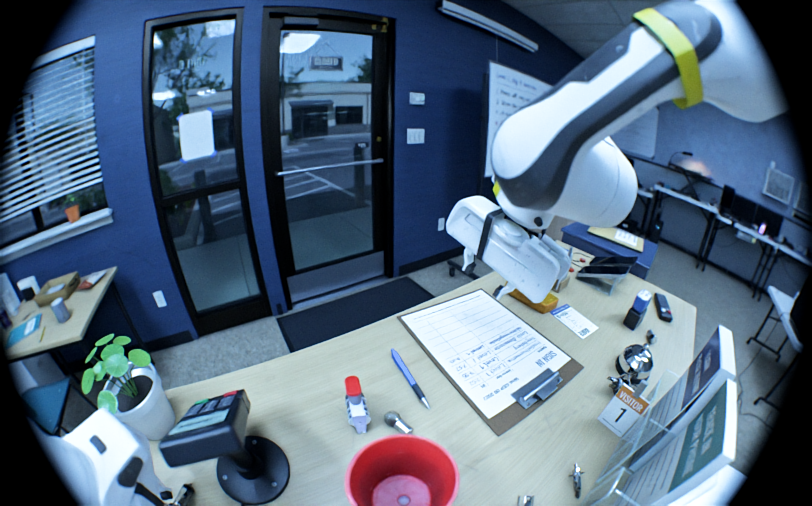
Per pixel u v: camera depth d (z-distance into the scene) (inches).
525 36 95.11
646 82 4.42
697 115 93.75
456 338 20.40
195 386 14.21
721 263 98.82
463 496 9.79
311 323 76.41
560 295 25.36
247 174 60.74
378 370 17.73
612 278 27.92
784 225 53.76
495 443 12.49
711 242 95.07
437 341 20.14
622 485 8.09
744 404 28.79
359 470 8.91
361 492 8.66
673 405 7.92
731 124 74.34
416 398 15.70
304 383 16.24
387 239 94.71
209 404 9.31
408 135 82.92
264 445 11.47
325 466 11.19
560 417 13.37
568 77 6.84
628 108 5.27
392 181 86.80
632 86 4.81
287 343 68.35
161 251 52.50
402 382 16.85
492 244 16.57
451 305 24.15
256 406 14.00
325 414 14.27
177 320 59.64
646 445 8.72
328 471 10.94
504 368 17.44
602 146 8.31
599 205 8.87
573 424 12.70
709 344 7.52
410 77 75.56
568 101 6.76
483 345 19.62
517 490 9.67
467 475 10.88
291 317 78.06
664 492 4.21
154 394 9.67
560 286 25.31
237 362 60.11
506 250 16.10
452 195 102.91
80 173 33.09
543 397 14.41
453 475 8.27
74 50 20.31
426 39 72.75
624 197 8.80
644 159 137.65
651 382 13.90
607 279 27.76
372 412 14.67
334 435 13.03
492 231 16.44
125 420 7.68
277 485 9.50
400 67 72.45
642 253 30.02
